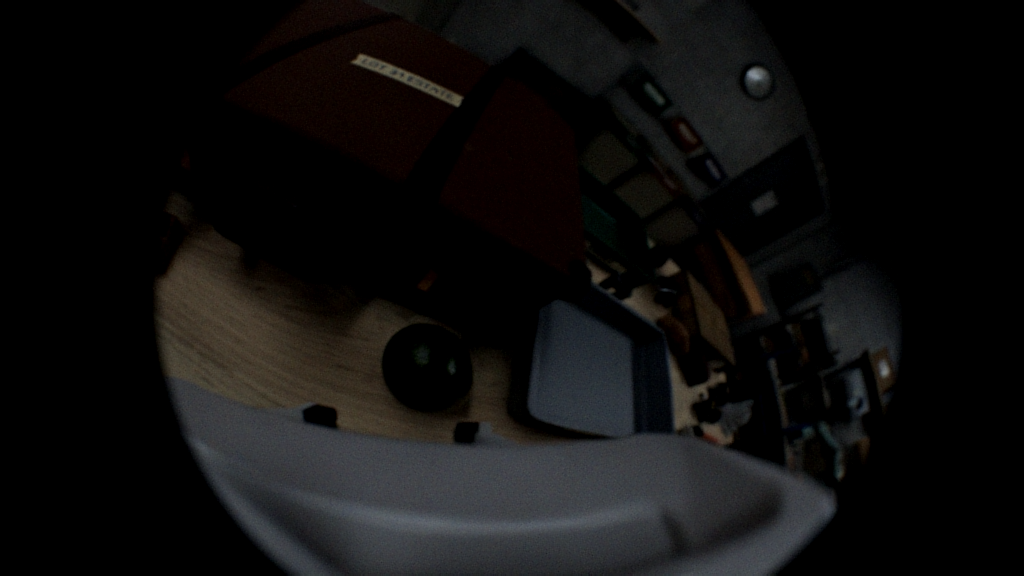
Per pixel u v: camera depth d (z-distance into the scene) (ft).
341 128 0.488
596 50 4.851
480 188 0.692
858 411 3.766
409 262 0.746
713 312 2.635
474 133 0.784
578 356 1.389
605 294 1.460
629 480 0.166
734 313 4.199
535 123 1.097
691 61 4.569
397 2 2.828
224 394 0.452
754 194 7.441
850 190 5.507
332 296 0.798
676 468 0.171
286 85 0.412
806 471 4.815
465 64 0.992
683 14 3.665
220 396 0.188
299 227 0.639
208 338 0.467
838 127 4.153
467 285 0.664
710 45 4.091
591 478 0.174
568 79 5.529
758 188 7.224
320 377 0.679
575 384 1.297
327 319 0.761
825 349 6.009
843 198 5.971
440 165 0.633
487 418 0.969
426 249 0.700
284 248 0.544
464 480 0.167
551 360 1.268
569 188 1.000
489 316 0.957
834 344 5.805
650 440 0.233
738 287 4.077
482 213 0.658
